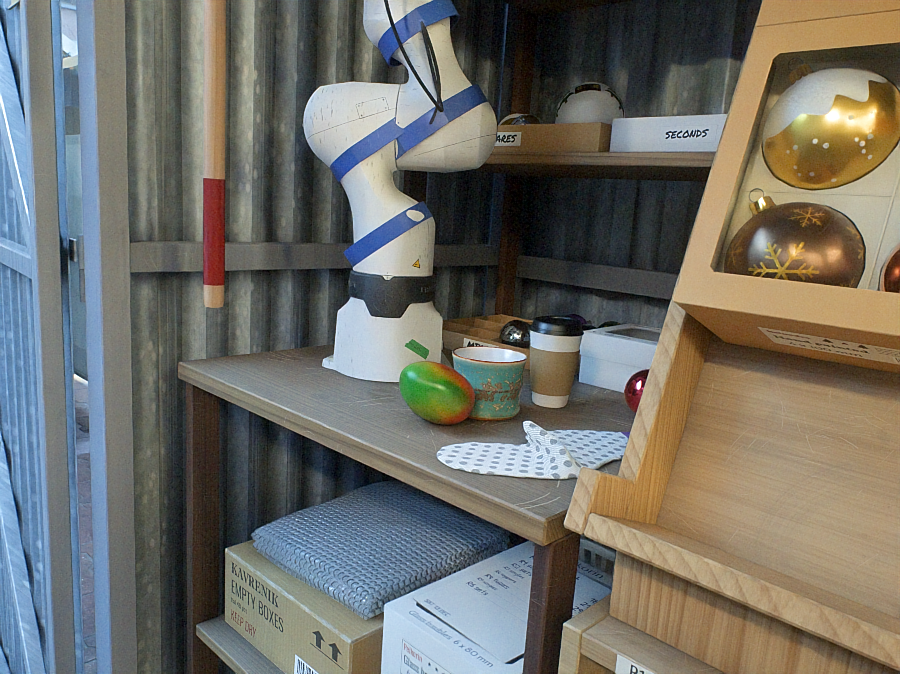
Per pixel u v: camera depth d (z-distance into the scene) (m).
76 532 1.066
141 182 0.998
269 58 1.088
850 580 0.516
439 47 0.900
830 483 0.541
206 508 1.046
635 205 1.340
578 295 1.448
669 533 0.570
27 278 1.169
